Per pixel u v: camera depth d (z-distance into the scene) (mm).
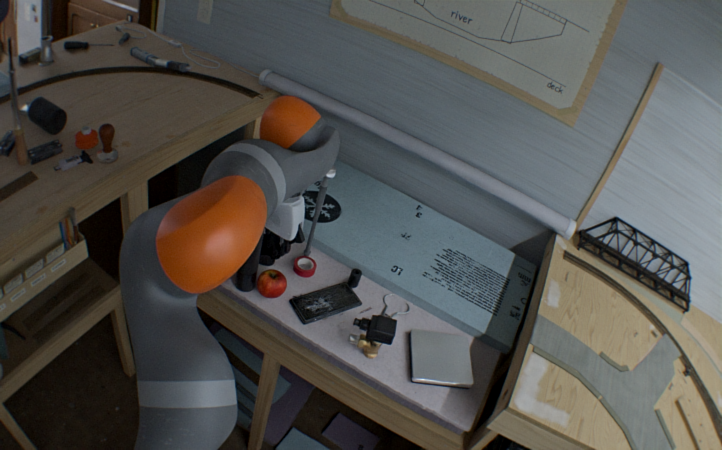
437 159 1393
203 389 537
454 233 1417
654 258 1221
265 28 1537
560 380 884
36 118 1070
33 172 980
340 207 1383
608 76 1086
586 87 1128
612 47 1044
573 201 1301
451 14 1221
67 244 987
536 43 1144
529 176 1340
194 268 570
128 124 1223
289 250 1151
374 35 1370
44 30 2954
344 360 1020
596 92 1125
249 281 1081
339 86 1512
